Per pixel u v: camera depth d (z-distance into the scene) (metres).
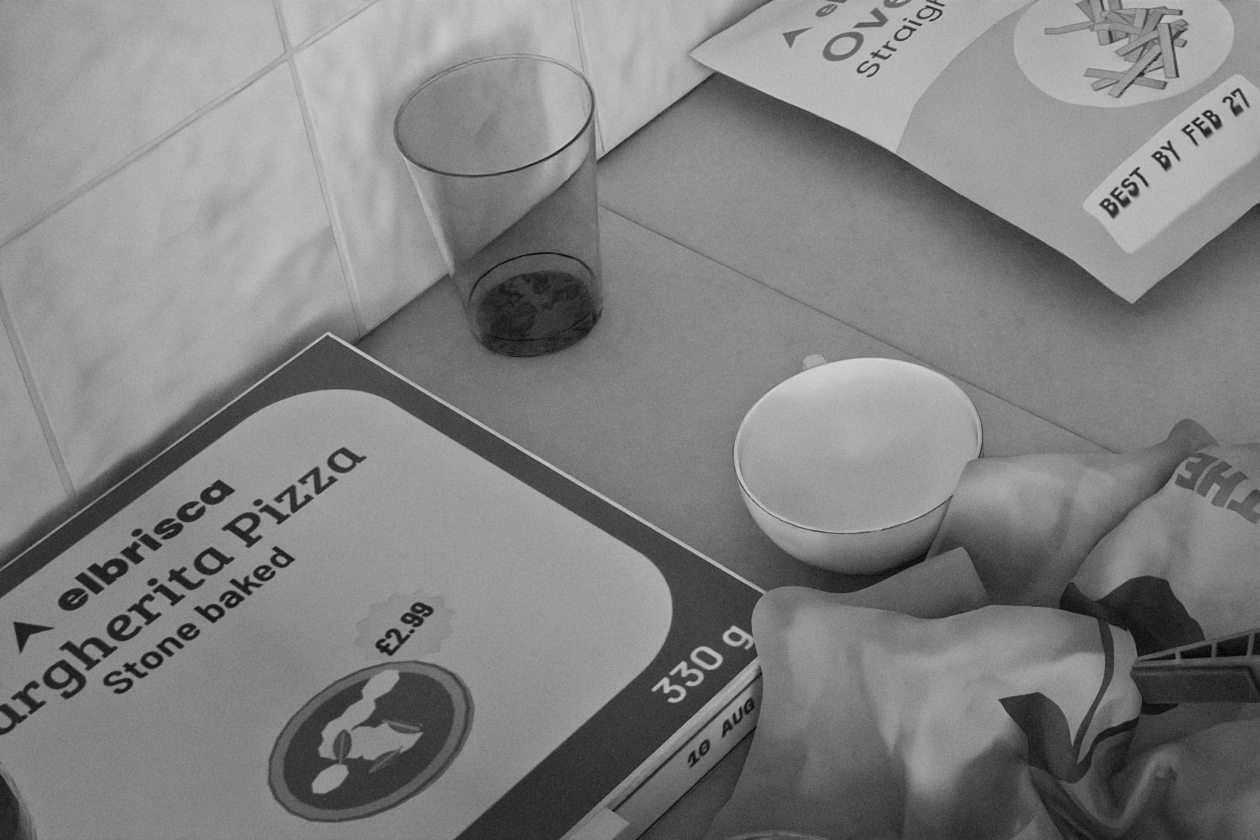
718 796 0.916
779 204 1.190
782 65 1.217
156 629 0.958
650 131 1.244
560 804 0.878
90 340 1.009
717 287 1.146
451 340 1.130
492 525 0.991
